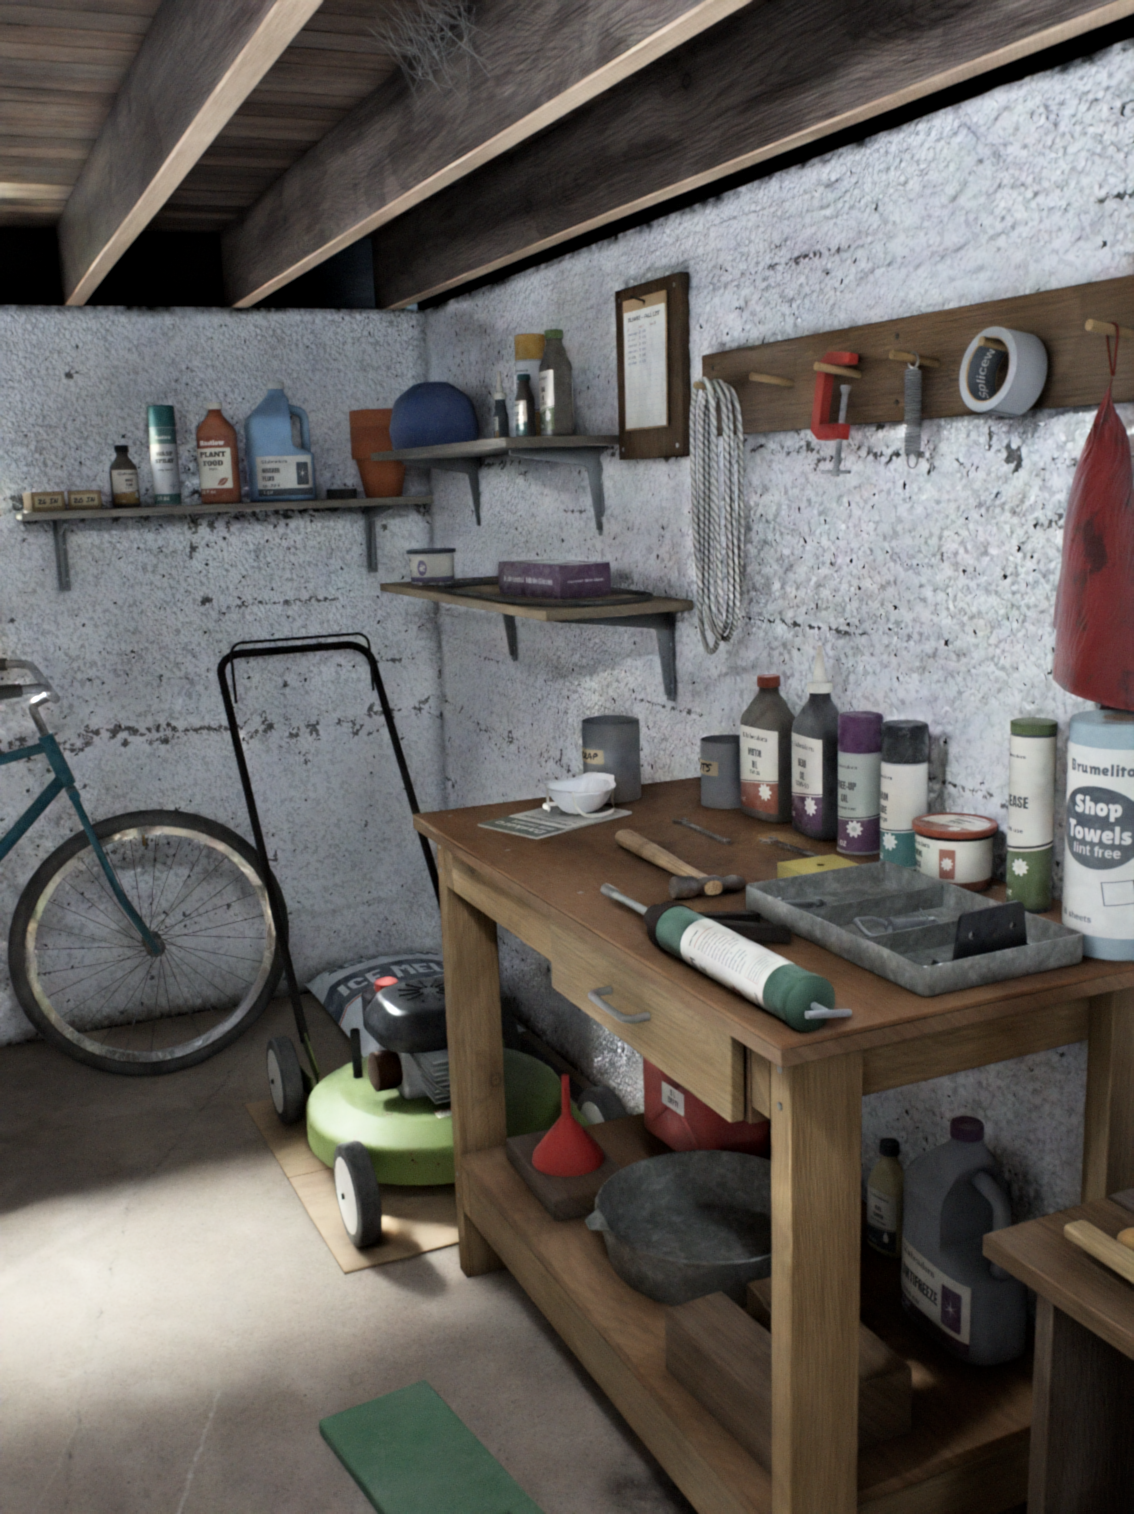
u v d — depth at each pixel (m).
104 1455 2.060
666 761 2.779
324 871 3.924
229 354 3.596
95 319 3.450
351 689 3.877
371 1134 2.756
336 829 3.920
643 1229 2.180
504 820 2.300
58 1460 2.051
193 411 3.584
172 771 3.709
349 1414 2.100
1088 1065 1.630
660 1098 2.444
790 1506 1.509
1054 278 1.703
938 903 1.762
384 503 3.565
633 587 2.819
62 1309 2.442
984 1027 1.558
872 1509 1.612
